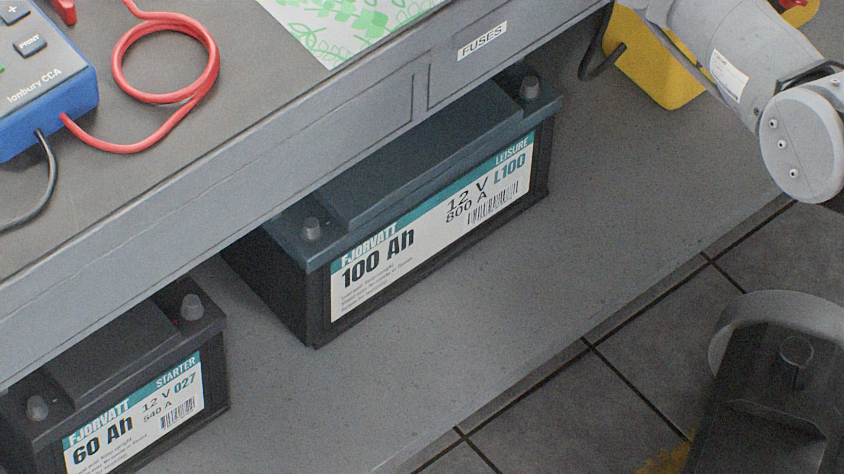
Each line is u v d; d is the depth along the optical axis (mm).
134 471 2520
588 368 2805
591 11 2172
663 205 2745
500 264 2692
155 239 1931
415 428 2565
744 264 2897
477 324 2644
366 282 2606
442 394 2591
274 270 2572
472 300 2663
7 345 1886
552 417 2765
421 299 2662
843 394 2568
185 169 1836
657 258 2702
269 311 2647
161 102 1861
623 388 2790
